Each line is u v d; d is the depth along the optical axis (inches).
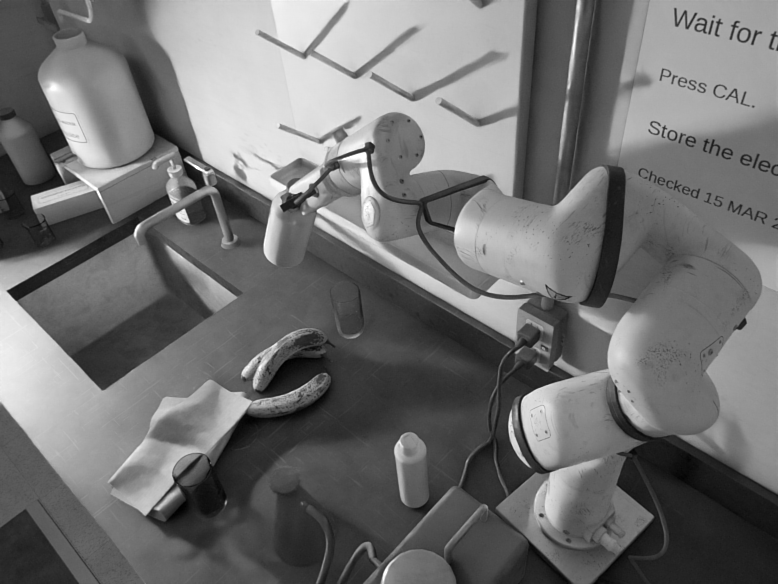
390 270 55.51
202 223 67.20
